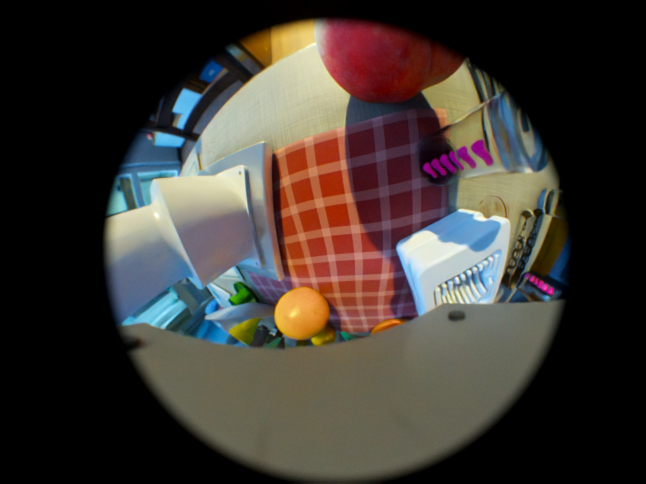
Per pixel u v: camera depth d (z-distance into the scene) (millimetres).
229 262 93
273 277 145
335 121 66
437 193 77
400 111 51
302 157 86
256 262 134
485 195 61
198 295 1219
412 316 155
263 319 301
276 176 98
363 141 72
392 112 54
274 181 101
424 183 77
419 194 82
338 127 69
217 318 112
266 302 228
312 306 116
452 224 69
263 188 90
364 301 156
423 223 93
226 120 65
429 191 78
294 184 100
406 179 79
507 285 75
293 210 113
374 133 66
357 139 71
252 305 168
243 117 65
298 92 52
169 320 650
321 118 66
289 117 67
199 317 1139
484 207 66
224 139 79
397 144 67
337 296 161
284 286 177
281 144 82
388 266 122
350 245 120
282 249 141
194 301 427
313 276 151
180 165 763
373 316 170
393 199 90
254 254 126
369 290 144
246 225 100
